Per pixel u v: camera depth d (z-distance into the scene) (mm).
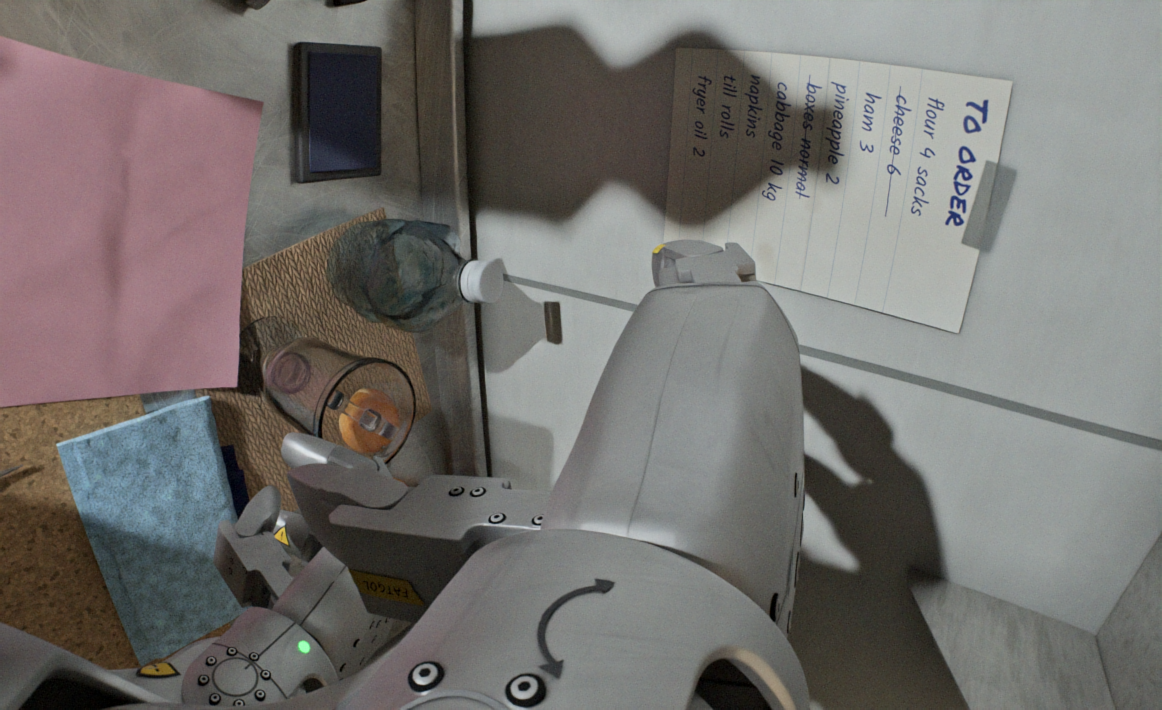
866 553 399
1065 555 308
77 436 321
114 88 295
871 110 307
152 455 361
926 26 273
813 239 355
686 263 169
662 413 96
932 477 353
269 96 385
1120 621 284
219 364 400
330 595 228
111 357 331
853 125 316
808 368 387
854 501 394
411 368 570
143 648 376
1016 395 305
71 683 60
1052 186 261
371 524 116
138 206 327
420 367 579
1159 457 264
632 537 81
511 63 453
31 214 275
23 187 269
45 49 264
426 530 111
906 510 371
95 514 334
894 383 353
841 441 388
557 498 94
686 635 60
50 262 289
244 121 374
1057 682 280
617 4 381
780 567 89
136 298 339
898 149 305
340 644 220
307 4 385
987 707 270
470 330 559
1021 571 328
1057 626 315
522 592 65
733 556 79
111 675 58
